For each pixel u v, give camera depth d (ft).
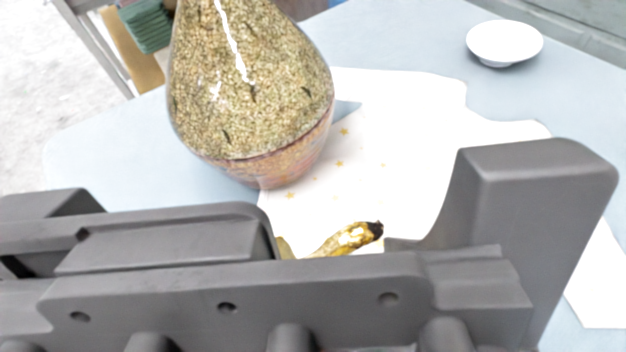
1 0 10.183
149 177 1.249
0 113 6.693
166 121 1.428
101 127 1.459
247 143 0.830
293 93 0.815
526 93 1.254
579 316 0.801
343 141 1.222
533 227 0.178
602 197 0.165
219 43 0.731
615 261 0.863
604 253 0.877
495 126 1.172
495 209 0.171
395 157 1.147
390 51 1.517
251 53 0.749
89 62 7.438
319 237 1.005
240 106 0.784
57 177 1.311
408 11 1.693
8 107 6.784
